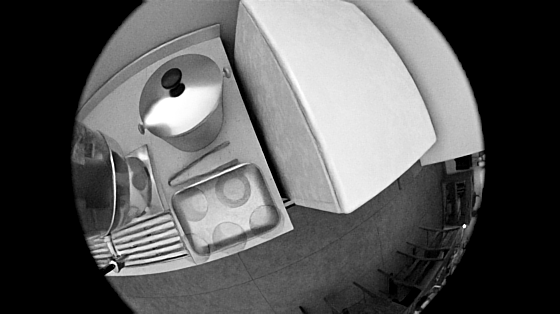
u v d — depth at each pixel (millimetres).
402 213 1605
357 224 1460
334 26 262
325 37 249
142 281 950
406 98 275
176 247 370
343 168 218
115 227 181
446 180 1773
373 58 270
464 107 178
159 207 362
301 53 231
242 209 421
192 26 373
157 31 301
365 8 308
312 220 1380
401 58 316
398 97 268
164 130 253
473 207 1173
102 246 301
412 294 996
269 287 1228
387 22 278
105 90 323
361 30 283
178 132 259
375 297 1001
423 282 772
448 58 162
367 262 1437
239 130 446
